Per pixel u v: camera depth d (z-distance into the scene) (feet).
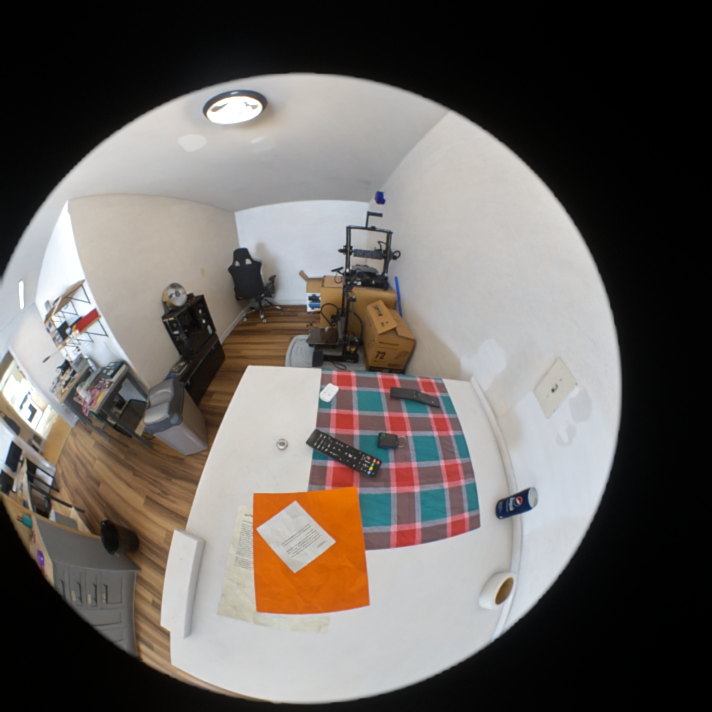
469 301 1.532
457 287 1.719
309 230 6.812
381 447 1.250
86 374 3.461
